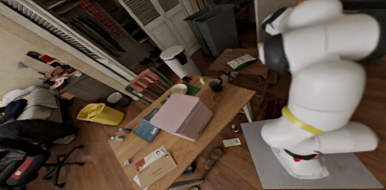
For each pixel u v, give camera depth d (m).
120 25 1.990
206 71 2.238
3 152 1.609
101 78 1.861
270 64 0.306
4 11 1.125
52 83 3.146
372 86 1.211
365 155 0.942
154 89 1.451
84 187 1.594
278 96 1.475
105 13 1.886
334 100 0.237
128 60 2.703
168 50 1.785
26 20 1.218
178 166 0.683
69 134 2.176
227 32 1.815
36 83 3.292
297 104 0.292
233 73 1.892
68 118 2.884
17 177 1.435
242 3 2.215
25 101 2.590
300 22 0.296
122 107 2.423
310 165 0.522
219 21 1.644
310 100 0.260
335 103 0.241
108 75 1.883
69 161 1.984
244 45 2.340
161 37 2.168
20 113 2.342
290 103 0.320
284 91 1.489
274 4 1.777
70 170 1.857
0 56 2.761
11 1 1.062
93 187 1.551
